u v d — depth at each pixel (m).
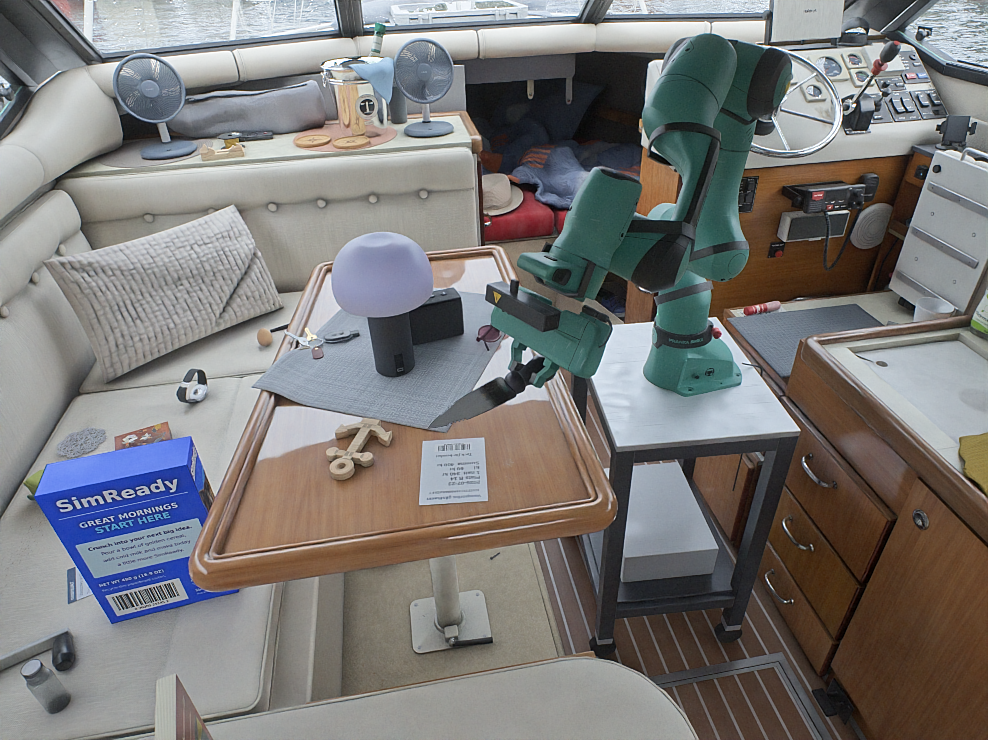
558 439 1.105
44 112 1.806
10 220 1.652
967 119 1.880
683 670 1.734
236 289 1.879
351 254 1.119
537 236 2.880
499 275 1.620
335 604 1.538
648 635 1.822
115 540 1.034
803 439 1.626
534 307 0.860
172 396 1.676
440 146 2.064
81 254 1.647
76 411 1.636
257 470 1.064
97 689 1.032
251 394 1.674
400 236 1.164
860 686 1.519
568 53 2.567
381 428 1.120
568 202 2.850
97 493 0.978
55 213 1.761
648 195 2.190
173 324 1.765
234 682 1.036
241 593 1.171
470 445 1.097
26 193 1.609
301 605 1.296
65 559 1.246
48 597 1.175
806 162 1.940
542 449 1.085
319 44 2.209
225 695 1.019
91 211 1.918
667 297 1.386
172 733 0.778
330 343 1.376
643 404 1.441
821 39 2.168
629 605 1.663
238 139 2.076
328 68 1.991
